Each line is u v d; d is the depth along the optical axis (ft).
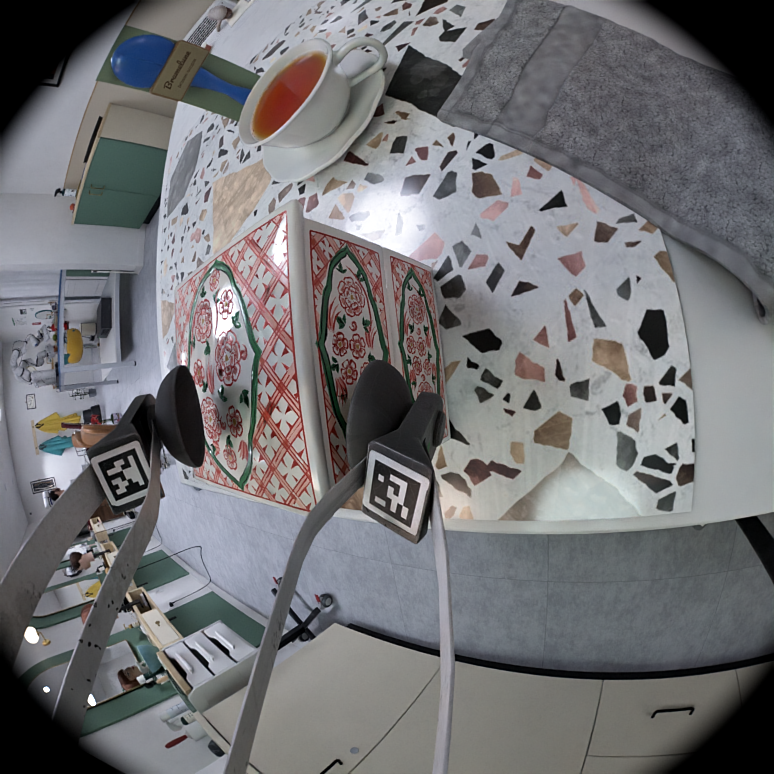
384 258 0.495
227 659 3.281
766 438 0.319
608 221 0.440
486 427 0.617
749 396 0.339
